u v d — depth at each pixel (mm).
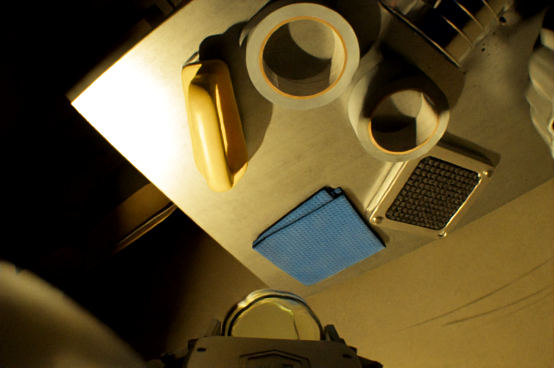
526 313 434
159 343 830
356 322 592
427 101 404
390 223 527
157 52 365
